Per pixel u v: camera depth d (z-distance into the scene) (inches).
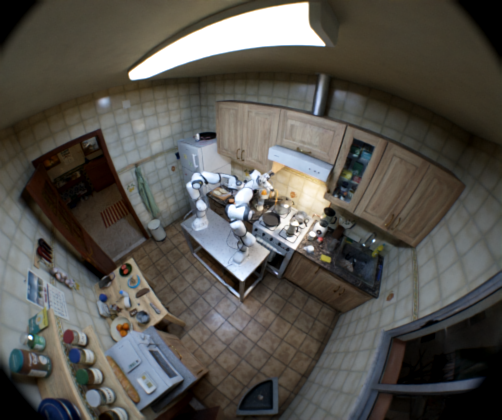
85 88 28.45
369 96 37.58
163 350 33.20
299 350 57.53
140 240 103.61
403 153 31.15
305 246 66.45
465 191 19.83
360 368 26.68
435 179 26.75
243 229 49.60
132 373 20.35
